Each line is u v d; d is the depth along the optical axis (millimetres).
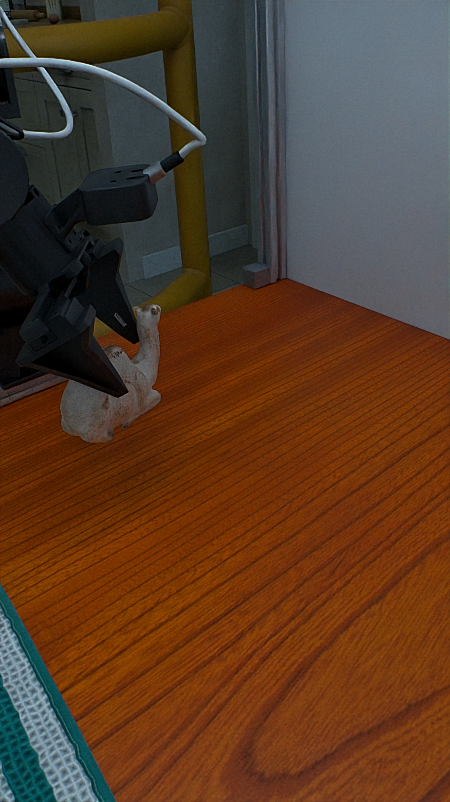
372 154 845
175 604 528
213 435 712
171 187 3001
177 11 1697
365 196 876
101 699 463
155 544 583
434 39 732
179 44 1731
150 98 464
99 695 466
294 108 913
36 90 3198
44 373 791
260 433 710
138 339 619
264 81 895
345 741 430
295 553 566
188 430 722
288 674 472
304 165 936
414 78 766
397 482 634
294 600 525
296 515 604
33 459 694
